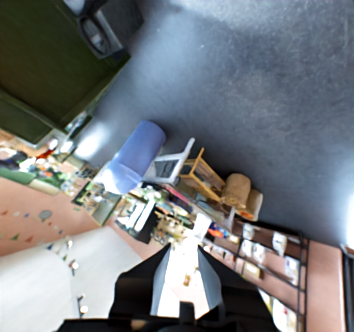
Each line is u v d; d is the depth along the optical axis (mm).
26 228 7687
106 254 6603
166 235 5449
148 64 1383
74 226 8743
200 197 2879
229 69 1125
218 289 122
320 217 2353
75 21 1165
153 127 2091
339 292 2806
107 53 1093
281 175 1884
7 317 4415
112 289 4805
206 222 2181
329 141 1291
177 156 1987
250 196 2354
